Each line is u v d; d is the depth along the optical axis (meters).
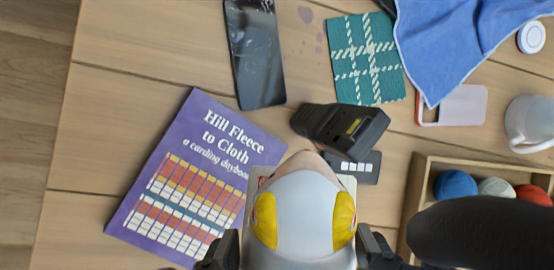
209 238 0.534
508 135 0.715
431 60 0.639
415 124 0.646
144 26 0.492
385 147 0.632
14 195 1.121
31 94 1.105
